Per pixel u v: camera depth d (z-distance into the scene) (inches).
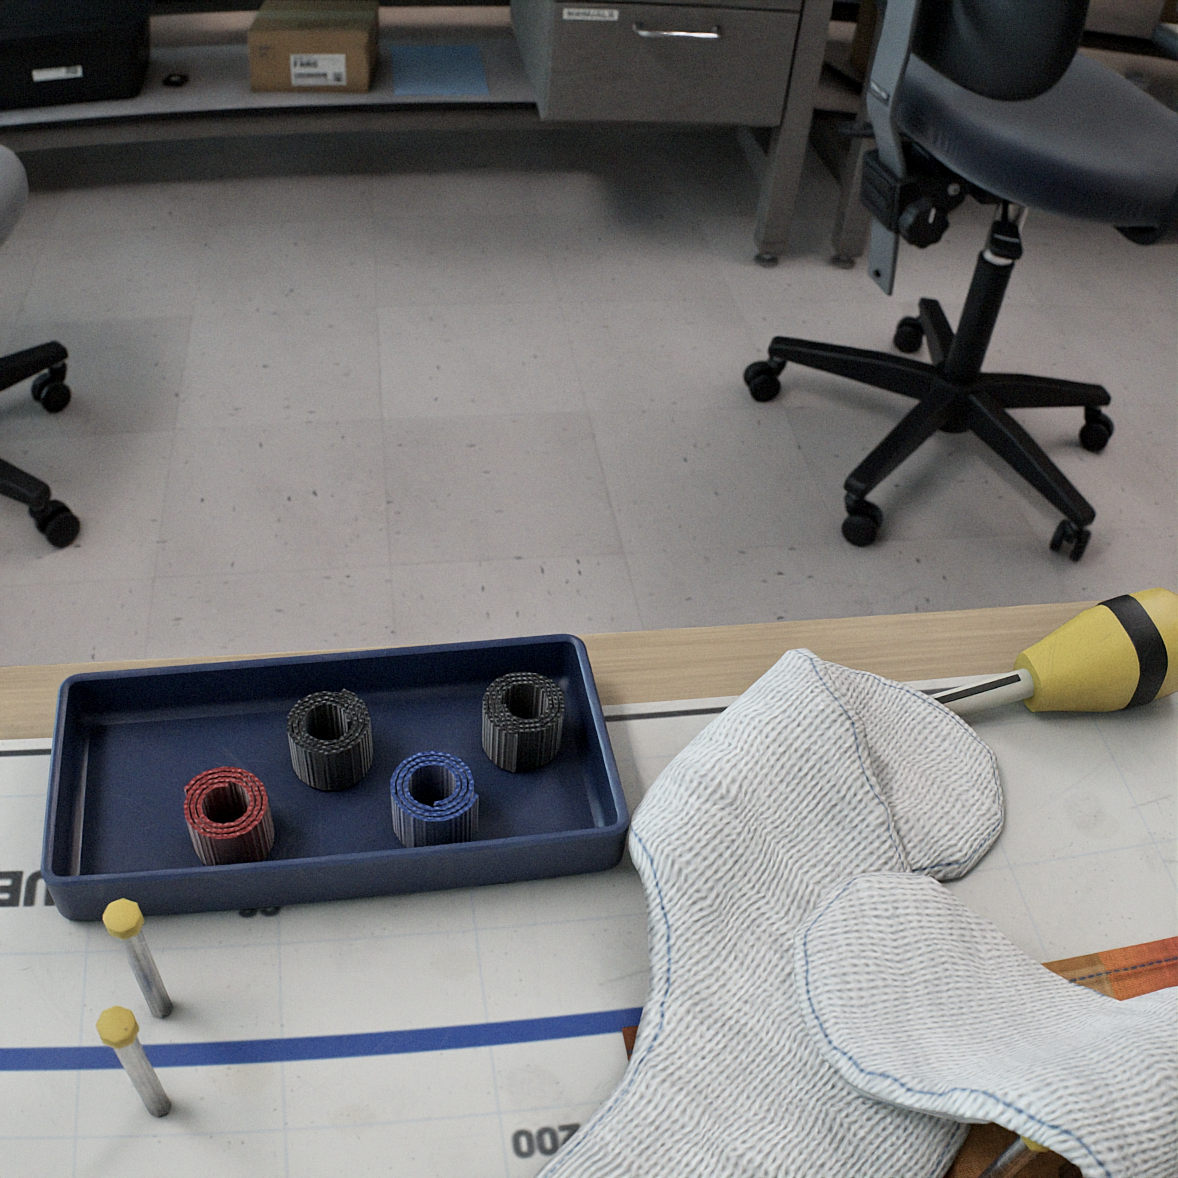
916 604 64.04
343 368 74.26
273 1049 11.07
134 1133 10.28
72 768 12.75
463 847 12.02
